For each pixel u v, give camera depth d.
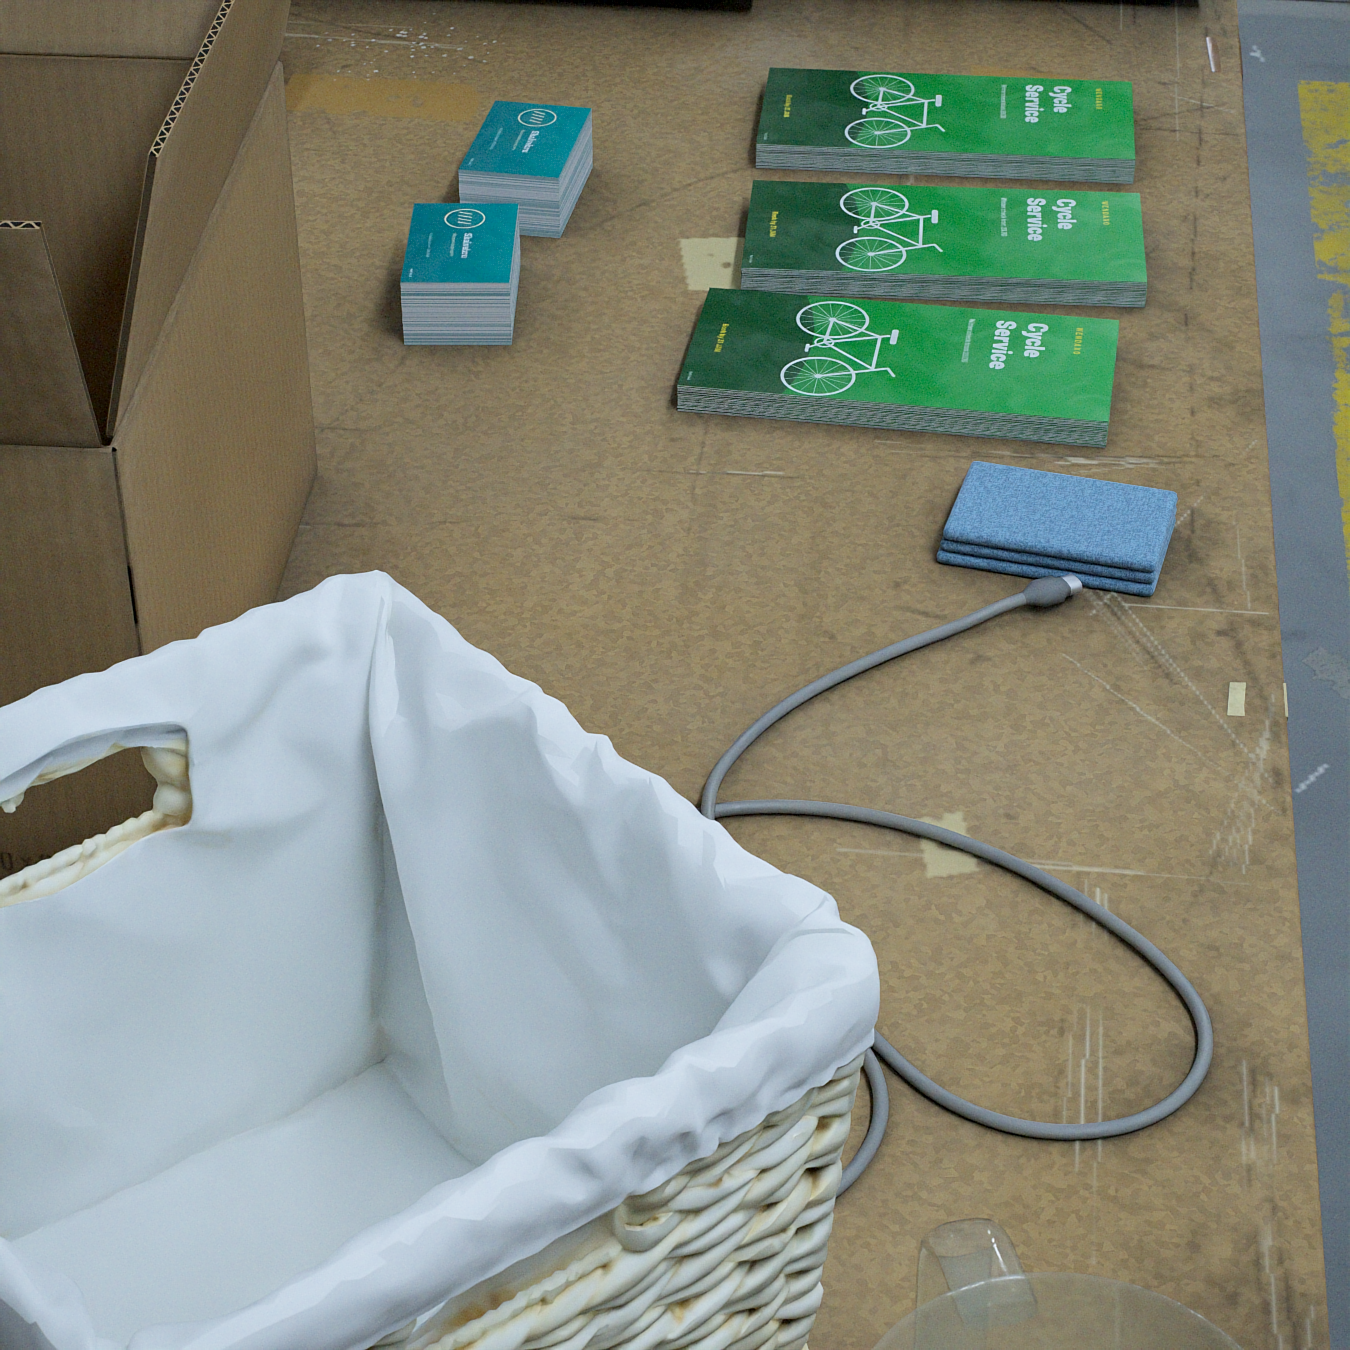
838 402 1.488
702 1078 0.833
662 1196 0.846
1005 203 1.648
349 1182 1.061
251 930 1.039
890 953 1.185
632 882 0.939
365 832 1.028
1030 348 1.525
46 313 1.027
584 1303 0.855
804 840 1.240
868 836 1.242
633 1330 0.882
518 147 1.658
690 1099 0.830
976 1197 1.081
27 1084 0.988
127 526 1.104
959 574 1.392
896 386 1.496
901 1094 1.123
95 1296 1.010
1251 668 1.333
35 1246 1.014
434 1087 1.067
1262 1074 1.130
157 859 1.005
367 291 1.604
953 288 1.590
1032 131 1.717
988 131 1.717
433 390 1.524
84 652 1.137
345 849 1.028
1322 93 3.778
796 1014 0.851
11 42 1.342
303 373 1.414
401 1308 0.789
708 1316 0.904
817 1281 0.942
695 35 1.856
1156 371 1.535
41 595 1.123
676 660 1.340
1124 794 1.263
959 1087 1.125
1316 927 2.529
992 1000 1.163
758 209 1.644
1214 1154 1.097
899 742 1.292
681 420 1.500
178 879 1.013
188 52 1.337
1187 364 1.541
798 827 1.247
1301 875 2.582
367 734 1.014
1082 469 1.463
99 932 0.996
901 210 1.642
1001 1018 1.155
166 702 0.977
